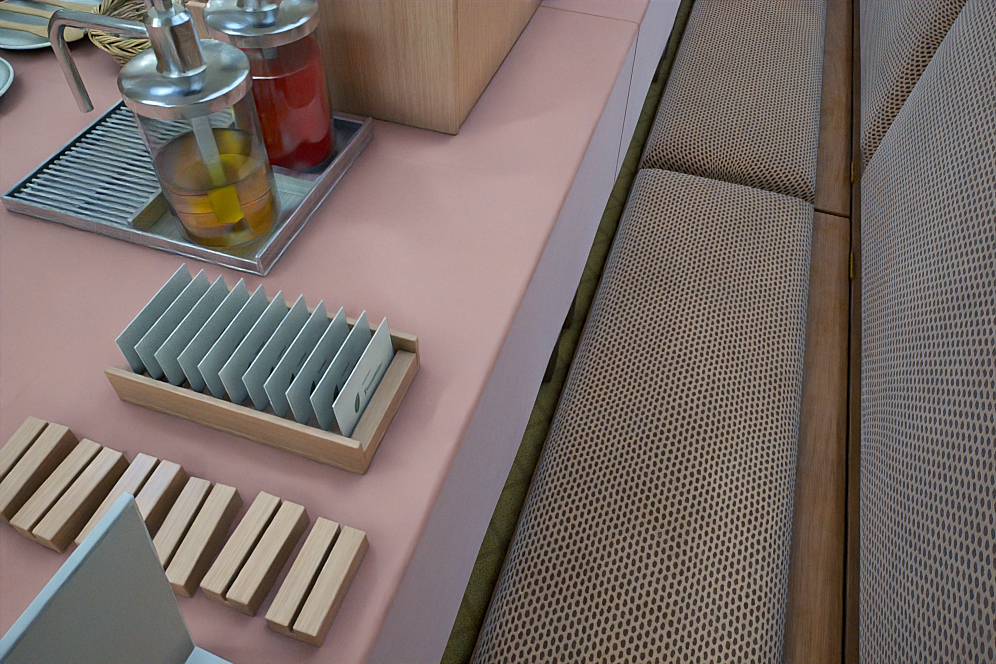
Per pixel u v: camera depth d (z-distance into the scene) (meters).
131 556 0.292
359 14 0.733
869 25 1.384
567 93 0.865
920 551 0.597
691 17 1.683
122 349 0.529
